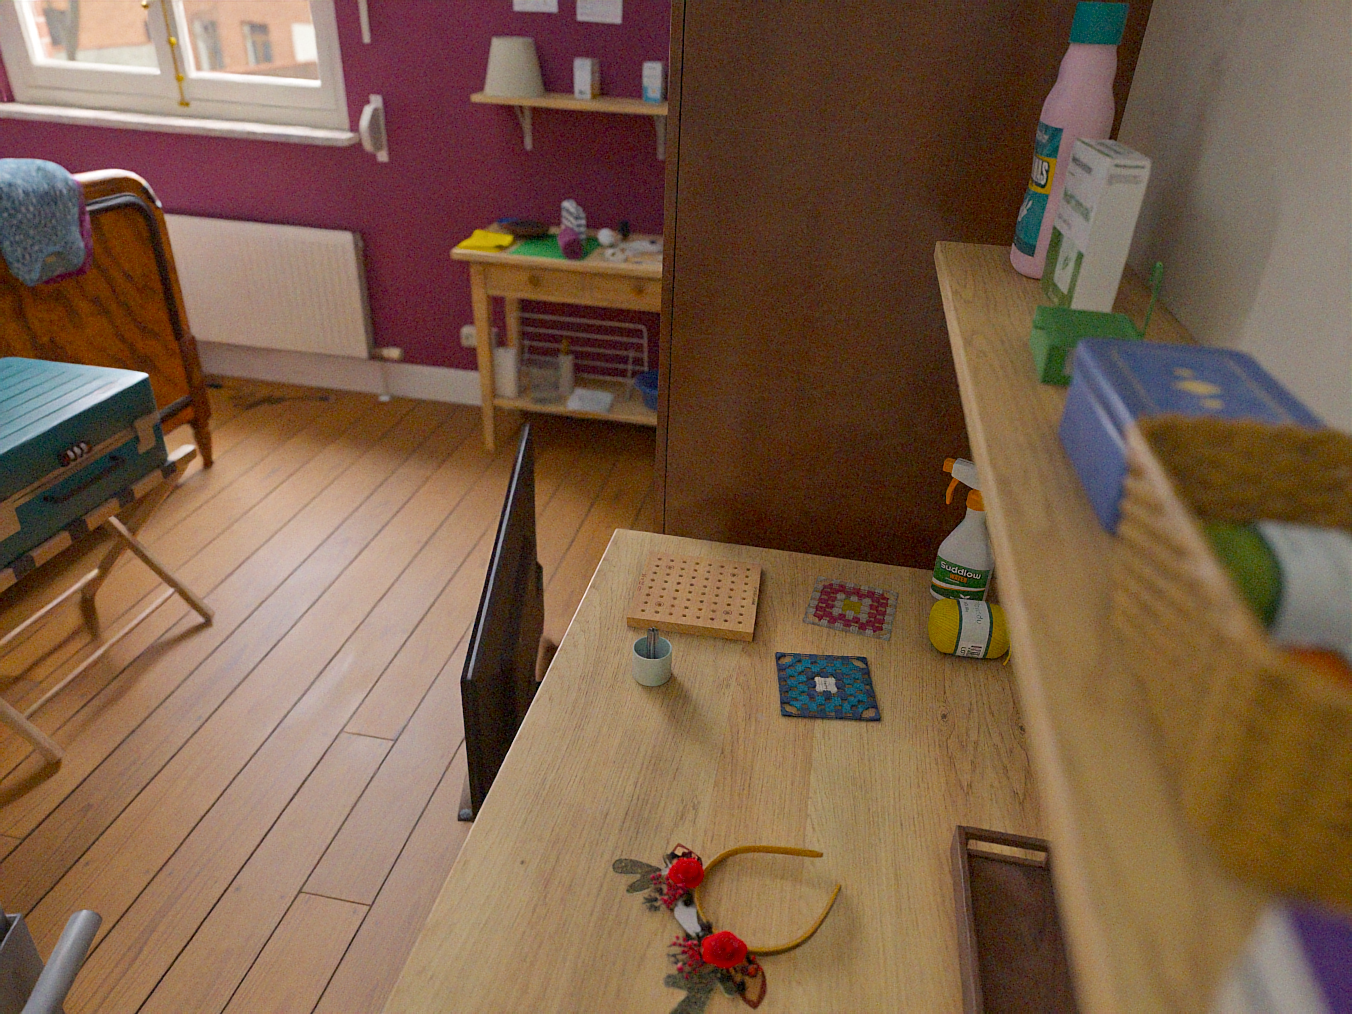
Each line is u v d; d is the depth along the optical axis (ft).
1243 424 1.489
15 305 8.009
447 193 11.423
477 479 10.864
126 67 11.671
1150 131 3.606
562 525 10.041
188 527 9.697
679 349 4.875
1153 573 1.330
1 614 8.324
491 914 3.049
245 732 7.182
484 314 10.654
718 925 3.048
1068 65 3.141
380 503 10.287
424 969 2.875
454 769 6.936
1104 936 1.038
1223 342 2.676
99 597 8.596
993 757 3.766
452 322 12.230
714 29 4.135
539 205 11.282
